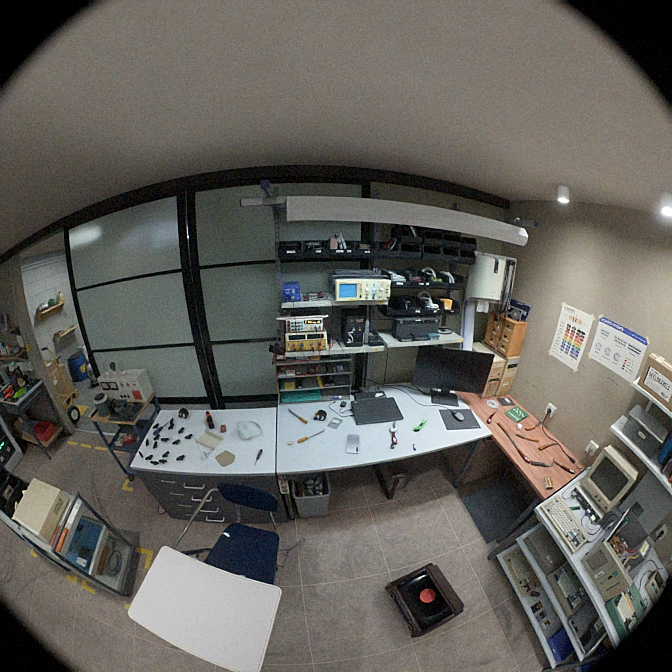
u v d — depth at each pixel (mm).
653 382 491
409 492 1868
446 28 178
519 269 1739
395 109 628
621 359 838
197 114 566
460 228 1011
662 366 436
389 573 1219
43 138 217
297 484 1802
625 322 797
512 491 1666
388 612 942
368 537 1507
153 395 1799
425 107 576
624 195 496
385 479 1964
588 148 378
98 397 1432
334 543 1469
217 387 1997
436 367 1820
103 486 1548
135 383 1610
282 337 1908
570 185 796
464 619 770
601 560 343
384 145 1016
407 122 722
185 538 1353
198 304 1696
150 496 1627
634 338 731
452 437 1531
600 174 490
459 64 296
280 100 579
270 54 323
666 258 398
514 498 1592
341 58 357
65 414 1973
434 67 340
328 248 1432
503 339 1824
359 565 1296
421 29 203
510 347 1763
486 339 2049
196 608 522
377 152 1134
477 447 1629
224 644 399
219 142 873
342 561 1331
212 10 121
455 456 1954
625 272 746
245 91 489
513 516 1430
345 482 2007
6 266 1043
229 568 918
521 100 344
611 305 900
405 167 1366
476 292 1640
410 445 1498
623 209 625
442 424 1661
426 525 1550
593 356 1075
